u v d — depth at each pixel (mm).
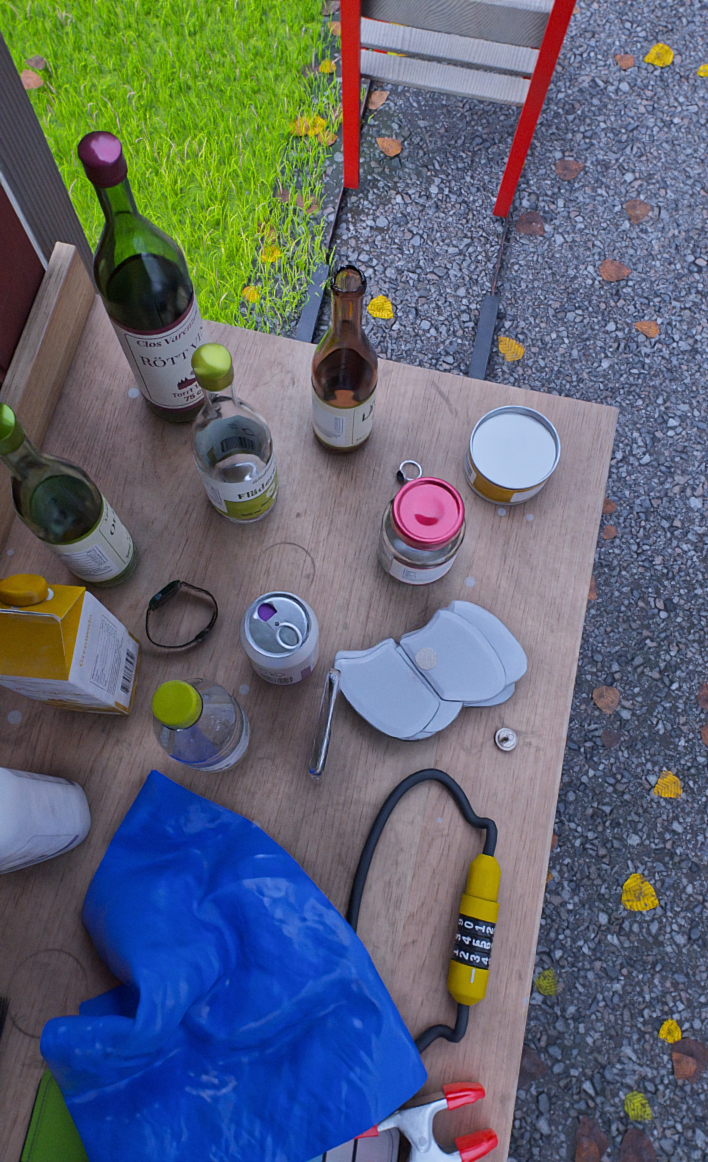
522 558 777
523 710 737
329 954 634
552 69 1398
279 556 774
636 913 1446
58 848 648
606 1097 1368
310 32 1966
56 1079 592
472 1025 666
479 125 1913
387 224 1836
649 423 1710
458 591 767
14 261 722
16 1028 661
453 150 1893
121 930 620
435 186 1866
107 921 636
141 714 731
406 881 695
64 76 1899
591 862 1468
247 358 832
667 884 1460
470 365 1705
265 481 713
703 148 1901
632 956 1427
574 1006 1404
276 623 639
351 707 735
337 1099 628
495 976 677
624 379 1738
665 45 1973
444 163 1883
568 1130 1354
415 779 708
